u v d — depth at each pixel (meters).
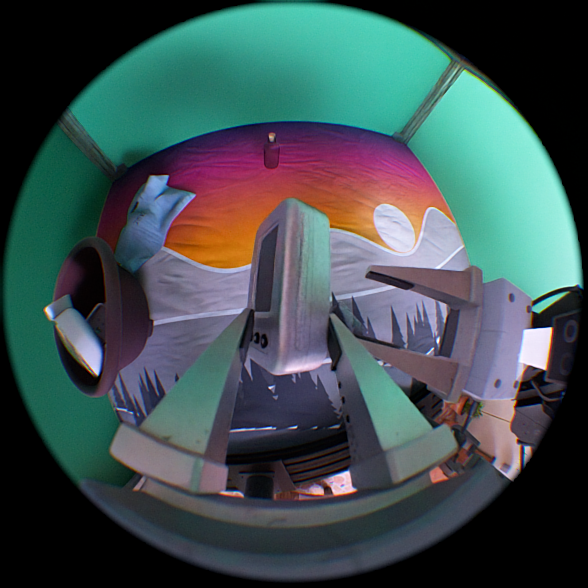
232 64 0.142
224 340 0.068
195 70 0.121
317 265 0.091
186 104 0.224
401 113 0.331
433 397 0.283
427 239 0.389
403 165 0.437
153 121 0.219
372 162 0.411
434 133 0.312
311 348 0.082
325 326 0.089
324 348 0.087
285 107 0.345
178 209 0.304
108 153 0.206
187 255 0.310
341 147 0.406
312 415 0.291
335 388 0.304
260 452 0.262
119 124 0.145
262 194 0.347
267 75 0.207
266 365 0.083
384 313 0.338
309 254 0.088
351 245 0.351
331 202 0.362
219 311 0.303
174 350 0.280
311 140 0.397
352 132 0.435
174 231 0.313
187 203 0.315
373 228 0.365
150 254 0.295
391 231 0.372
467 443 0.111
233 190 0.342
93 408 0.150
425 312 0.352
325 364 0.310
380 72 0.167
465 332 0.075
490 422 0.529
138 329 0.217
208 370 0.051
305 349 0.080
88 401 0.145
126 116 0.138
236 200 0.338
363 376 0.055
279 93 0.283
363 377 0.055
